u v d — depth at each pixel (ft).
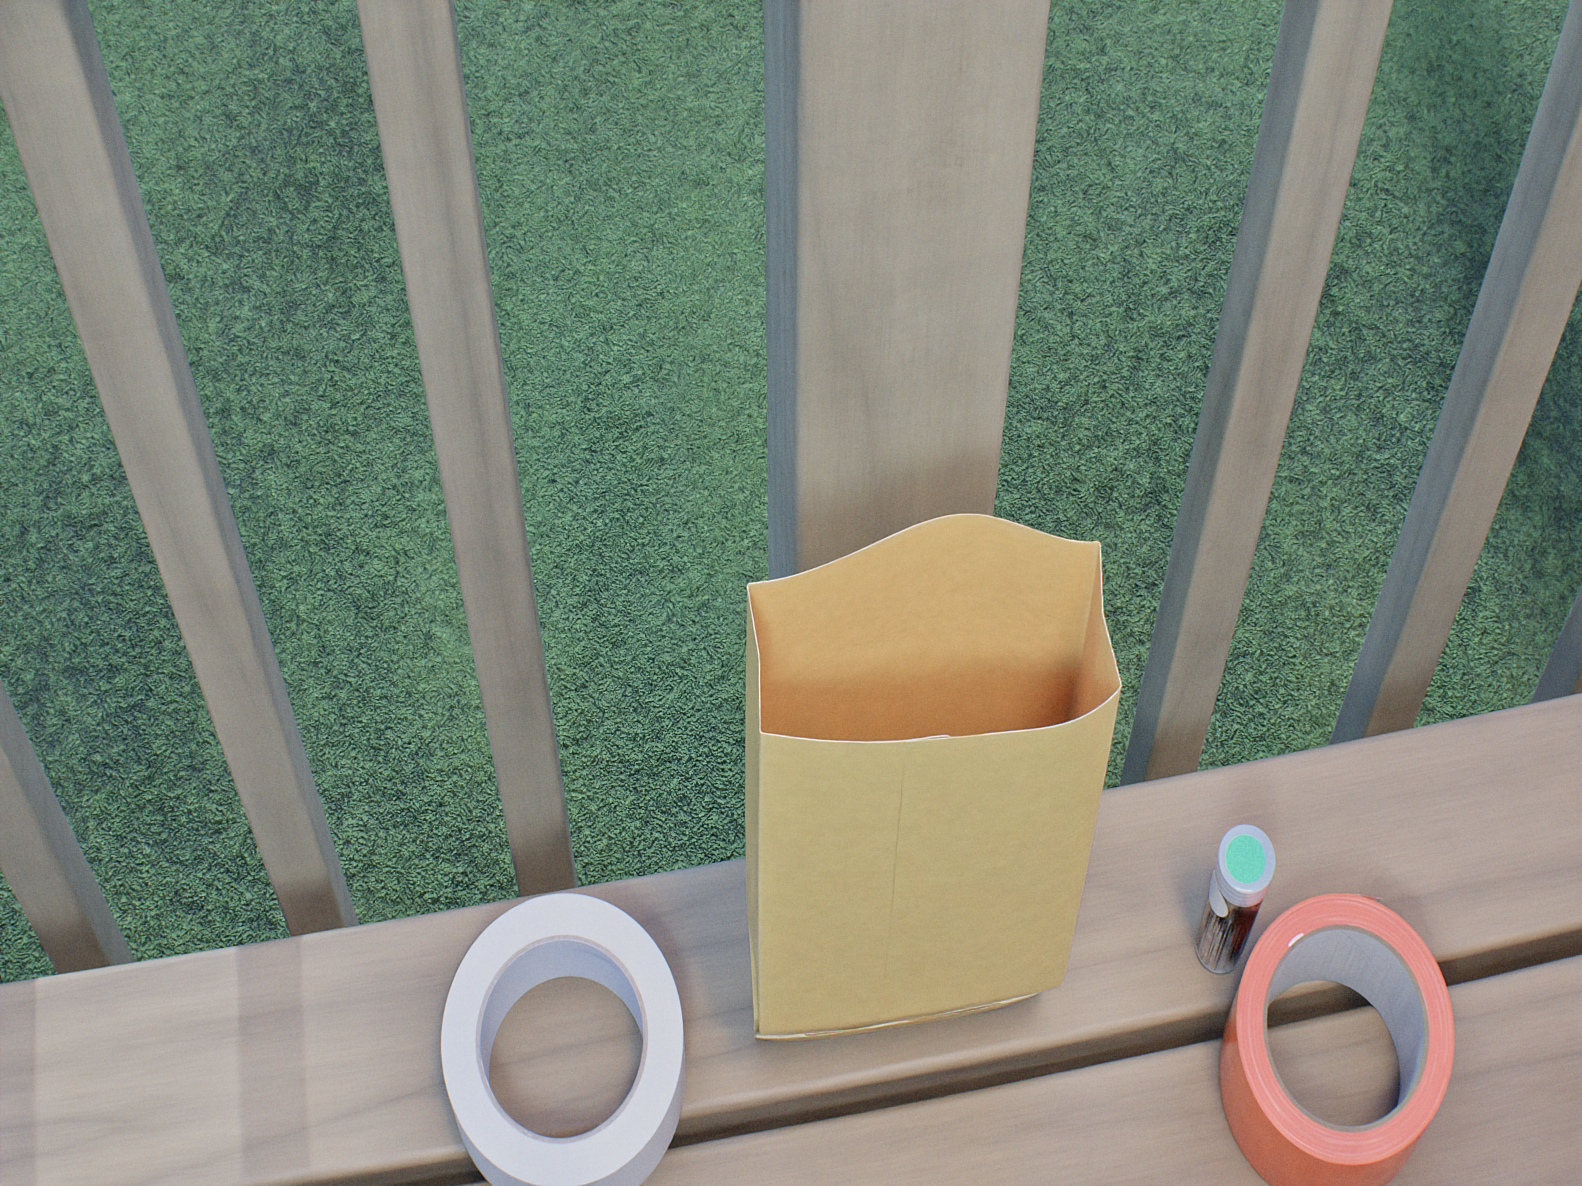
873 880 3.179
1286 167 3.188
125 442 3.200
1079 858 3.239
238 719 3.779
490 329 3.164
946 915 3.290
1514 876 3.873
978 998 3.556
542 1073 3.760
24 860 4.003
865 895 3.213
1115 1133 3.718
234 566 3.504
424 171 2.910
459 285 3.083
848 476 3.372
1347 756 3.958
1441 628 4.241
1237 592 4.015
